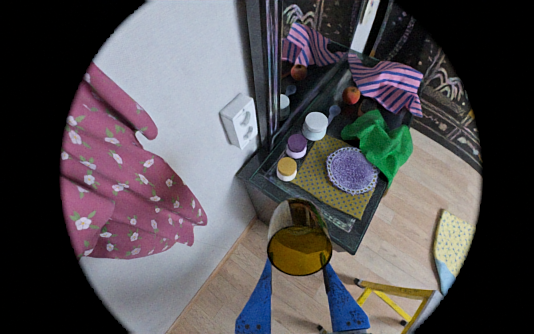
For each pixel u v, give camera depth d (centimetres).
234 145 51.6
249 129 48.5
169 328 91.2
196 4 21.9
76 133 14.7
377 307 99.0
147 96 24.2
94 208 15.7
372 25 115.4
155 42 20.8
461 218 118.7
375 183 56.8
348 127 62.7
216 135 42.5
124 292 41.2
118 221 23.0
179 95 28.6
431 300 44.9
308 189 57.3
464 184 130.3
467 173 134.5
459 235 112.2
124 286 40.3
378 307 99.0
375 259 111.1
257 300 19.3
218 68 32.3
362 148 61.2
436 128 135.9
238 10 28.1
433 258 108.7
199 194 49.8
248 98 40.3
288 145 58.8
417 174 135.5
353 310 18.2
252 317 17.8
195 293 98.8
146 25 18.5
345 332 17.1
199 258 75.3
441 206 123.7
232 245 111.2
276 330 96.3
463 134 121.7
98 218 16.5
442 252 108.3
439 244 110.2
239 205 82.7
